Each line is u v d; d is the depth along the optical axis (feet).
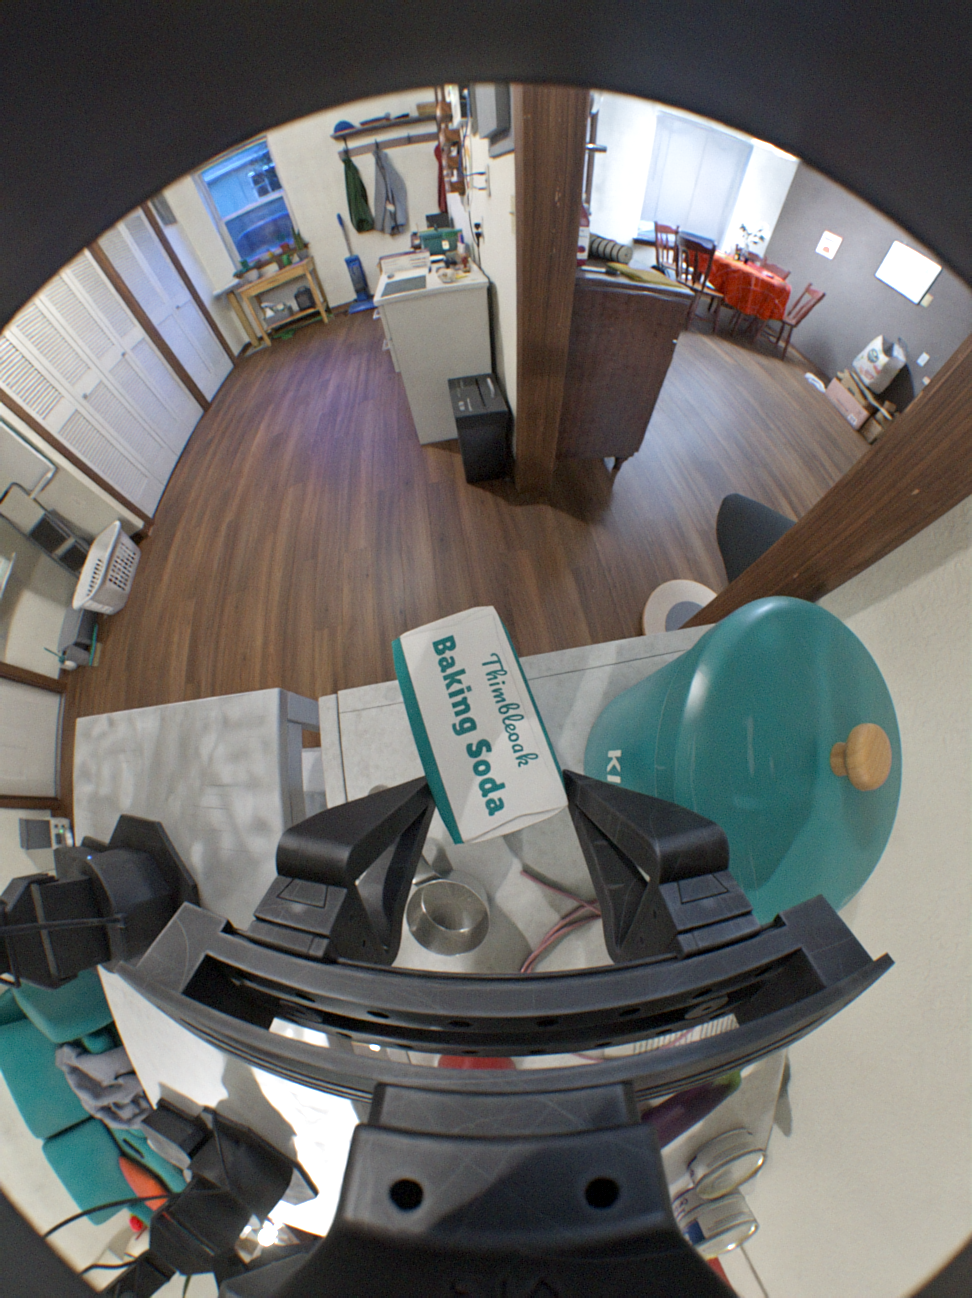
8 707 2.581
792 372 5.892
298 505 4.600
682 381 5.267
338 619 4.001
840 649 0.292
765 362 5.921
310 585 4.164
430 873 0.609
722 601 0.953
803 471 4.540
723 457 4.567
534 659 0.816
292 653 3.916
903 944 0.269
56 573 3.800
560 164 0.721
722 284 4.765
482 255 2.510
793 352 6.487
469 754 0.390
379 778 0.758
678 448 4.610
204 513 4.834
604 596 3.913
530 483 4.203
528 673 0.808
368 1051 2.521
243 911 0.725
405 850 0.339
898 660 0.391
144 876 0.652
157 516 5.057
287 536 4.438
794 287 4.692
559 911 0.659
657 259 5.676
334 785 0.762
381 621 3.959
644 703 0.459
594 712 0.776
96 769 0.853
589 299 1.982
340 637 3.934
